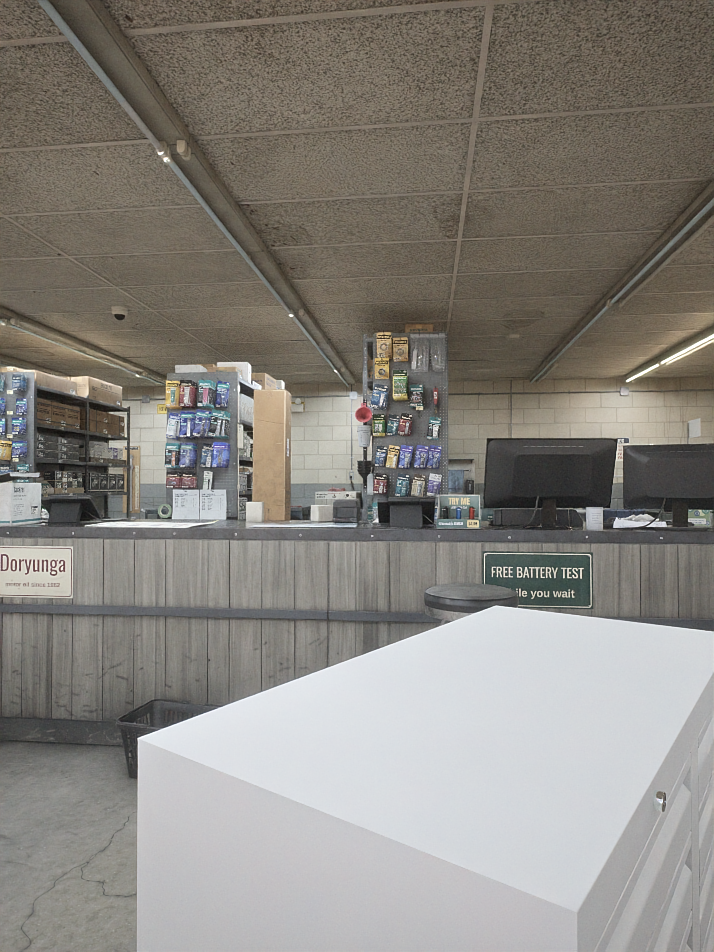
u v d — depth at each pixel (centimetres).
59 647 292.6
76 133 259.3
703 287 459.8
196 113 245.0
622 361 733.6
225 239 369.9
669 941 68.3
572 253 392.2
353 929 54.0
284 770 64.4
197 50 209.7
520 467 276.1
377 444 515.3
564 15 193.9
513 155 275.8
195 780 66.5
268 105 239.6
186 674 285.5
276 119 248.9
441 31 200.7
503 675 96.6
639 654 108.6
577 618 138.1
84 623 291.4
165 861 69.3
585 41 205.2
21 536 295.7
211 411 522.4
